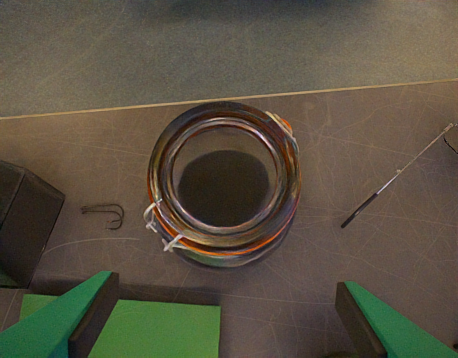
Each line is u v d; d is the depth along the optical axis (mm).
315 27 1382
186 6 1397
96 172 364
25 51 1348
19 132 373
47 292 339
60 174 364
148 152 370
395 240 352
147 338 319
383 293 341
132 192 360
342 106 383
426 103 384
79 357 84
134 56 1348
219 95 1316
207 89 1321
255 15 1391
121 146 371
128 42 1360
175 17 1386
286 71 1340
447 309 338
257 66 1343
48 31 1368
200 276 343
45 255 346
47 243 348
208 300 338
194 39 1366
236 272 344
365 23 1388
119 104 1305
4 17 1379
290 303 338
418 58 1357
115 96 1312
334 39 1371
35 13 1384
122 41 1361
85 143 371
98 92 1314
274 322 334
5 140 371
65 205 357
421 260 348
